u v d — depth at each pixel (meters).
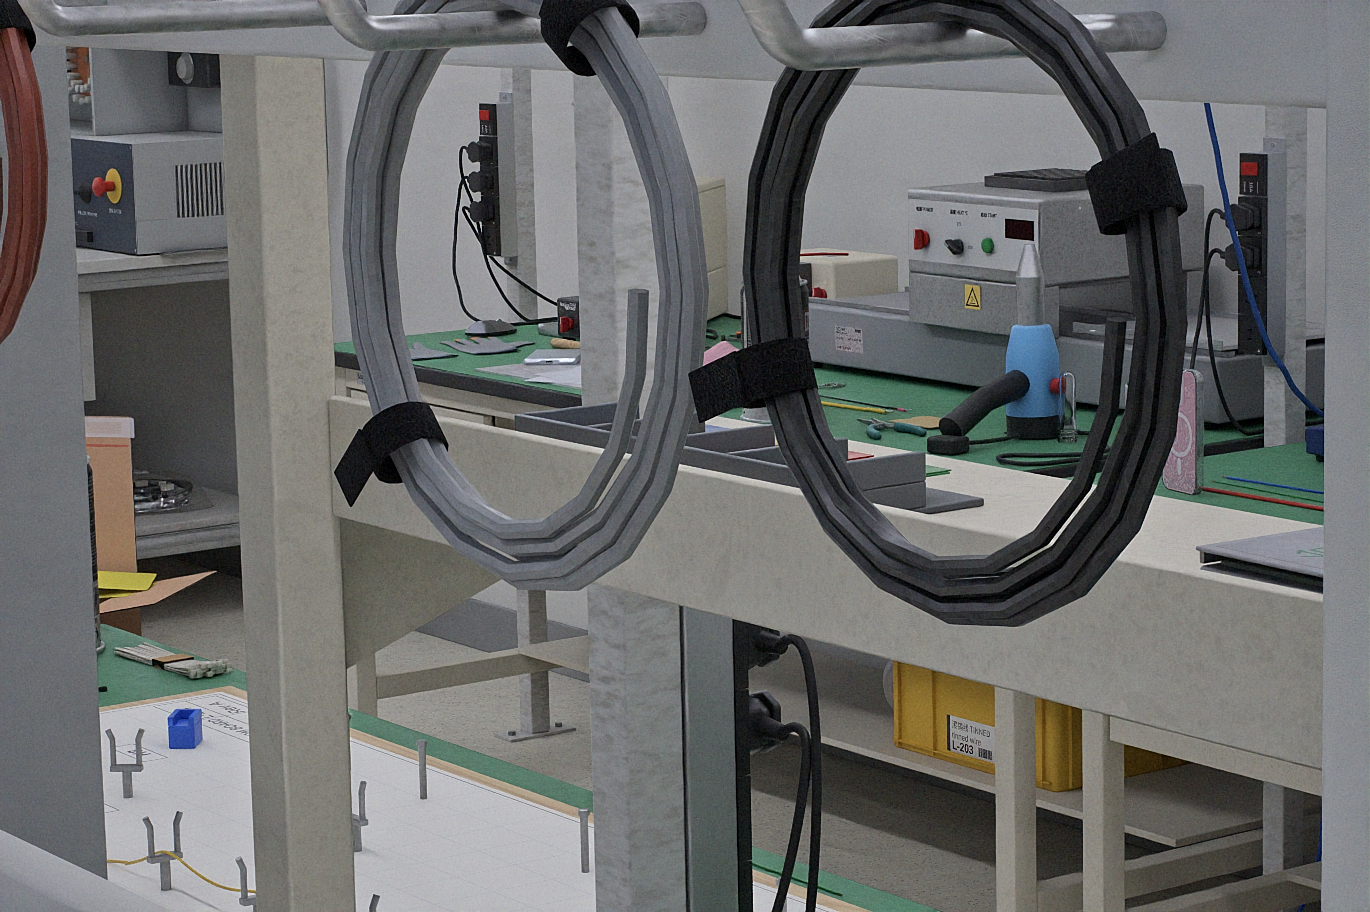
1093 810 4.450
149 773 2.898
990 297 5.060
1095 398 4.944
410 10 1.057
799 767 6.034
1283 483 4.343
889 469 1.613
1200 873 4.792
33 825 1.816
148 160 7.154
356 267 1.097
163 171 7.177
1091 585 0.836
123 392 8.232
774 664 5.959
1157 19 0.894
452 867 2.596
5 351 1.776
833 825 5.655
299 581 1.782
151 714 3.109
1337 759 0.870
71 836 1.829
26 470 1.790
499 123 6.098
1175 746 4.319
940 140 5.704
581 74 0.983
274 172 1.746
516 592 6.281
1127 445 0.818
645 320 0.967
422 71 1.063
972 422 4.638
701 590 1.528
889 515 1.415
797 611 1.473
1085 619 1.324
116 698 3.311
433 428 1.081
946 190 5.131
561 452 1.607
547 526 1.015
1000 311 5.045
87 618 1.820
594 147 1.980
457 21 1.005
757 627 2.064
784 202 0.917
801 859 5.461
